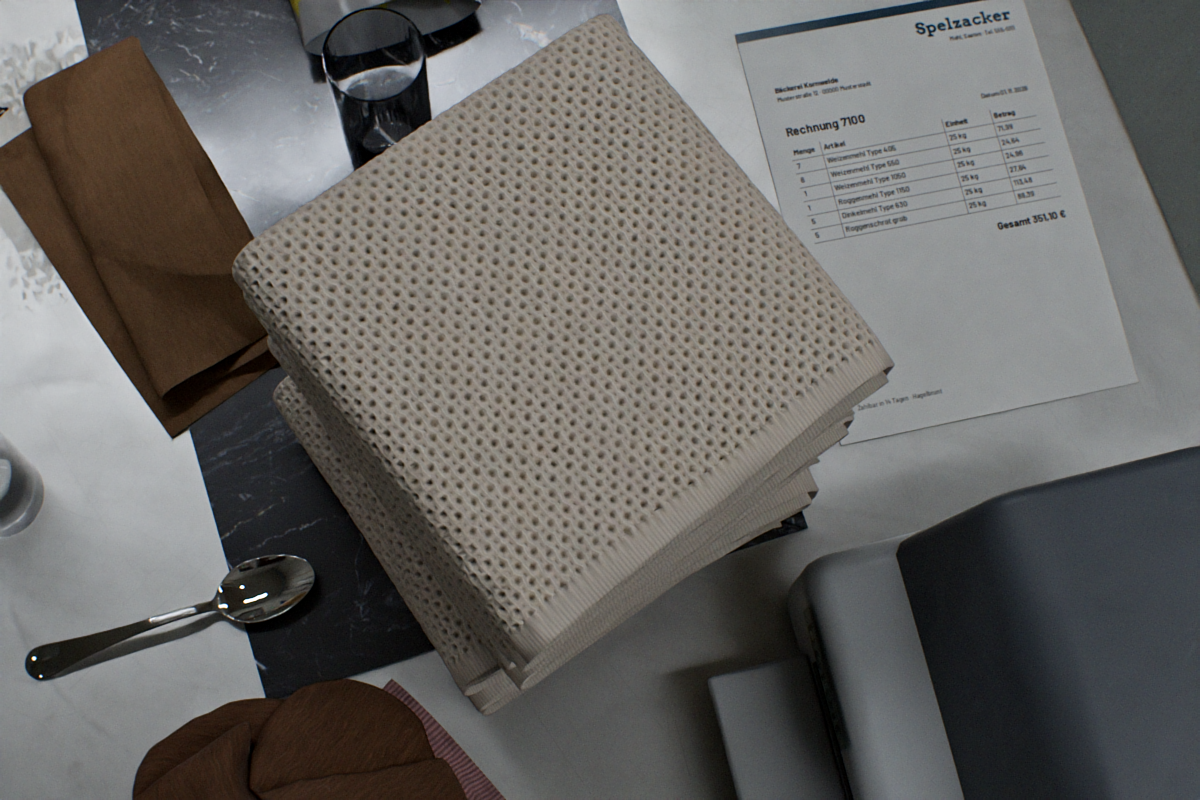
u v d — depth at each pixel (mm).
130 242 862
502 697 831
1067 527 731
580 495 625
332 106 909
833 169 906
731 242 658
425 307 632
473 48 918
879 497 869
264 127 906
